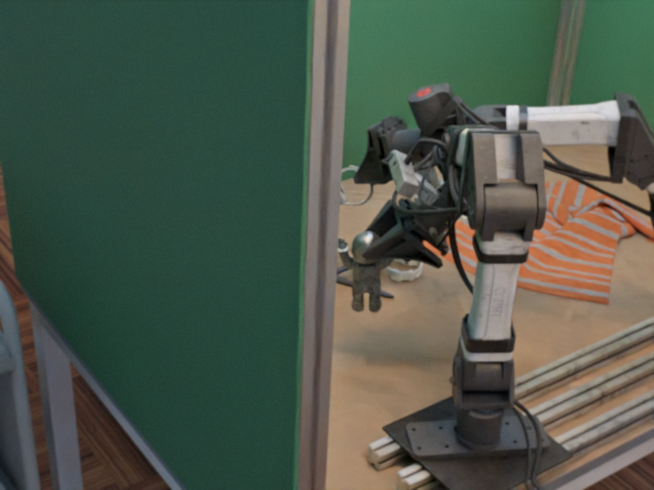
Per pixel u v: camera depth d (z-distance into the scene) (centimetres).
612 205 222.3
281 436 124.2
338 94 102.5
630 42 240.4
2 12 163.9
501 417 156.4
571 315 195.3
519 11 242.2
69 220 164.6
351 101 225.6
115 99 137.2
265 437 127.9
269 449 127.9
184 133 123.5
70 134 154.1
